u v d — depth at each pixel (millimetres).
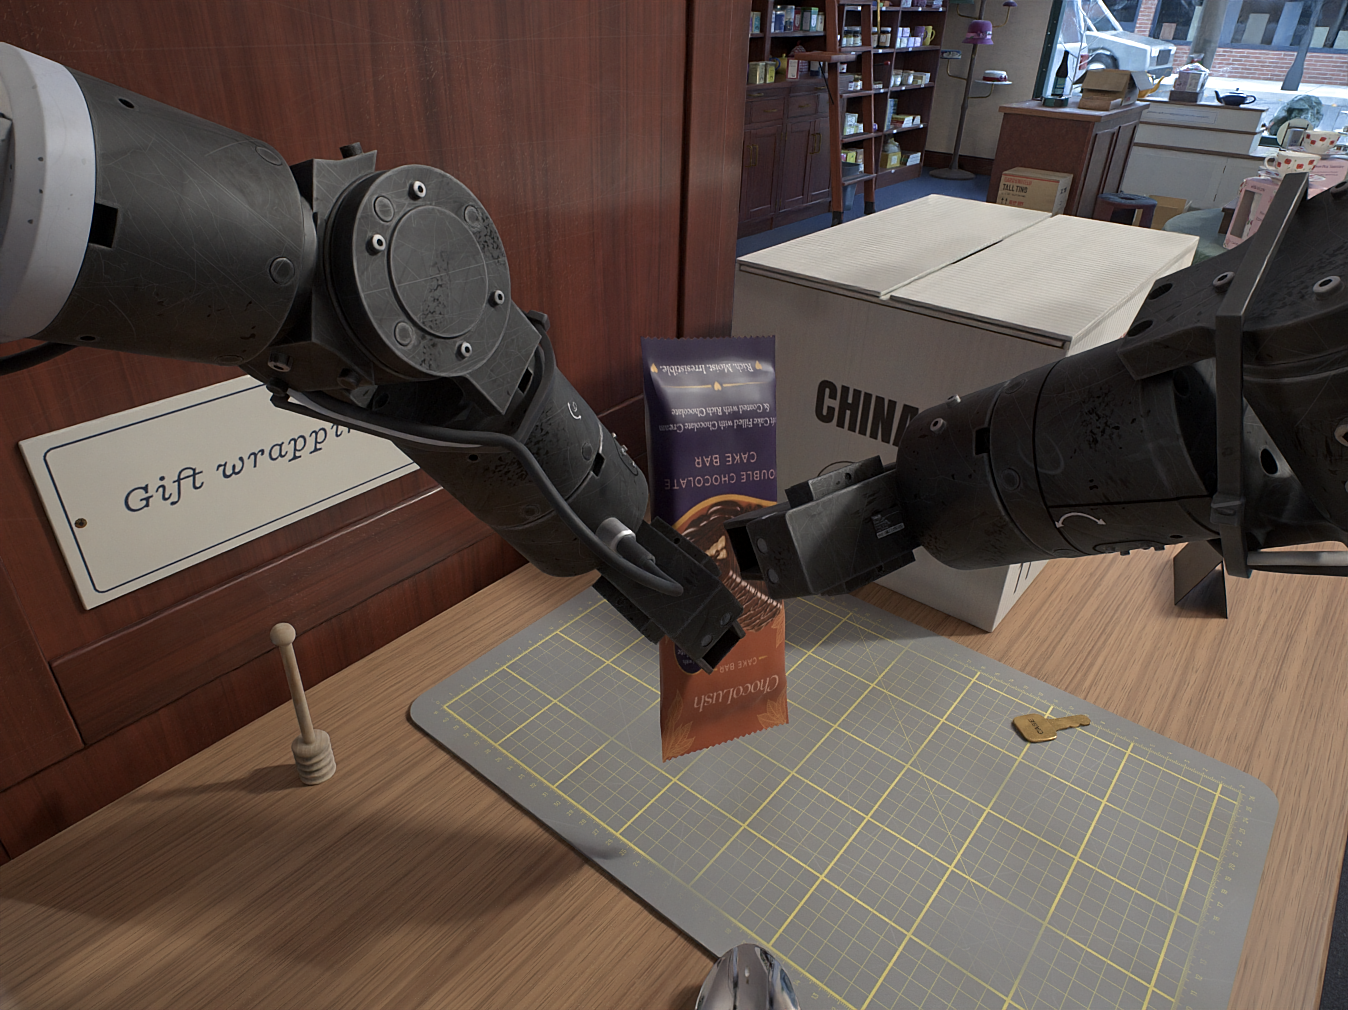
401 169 228
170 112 191
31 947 414
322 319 221
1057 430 229
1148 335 203
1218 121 5881
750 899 443
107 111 175
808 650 612
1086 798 505
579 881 452
